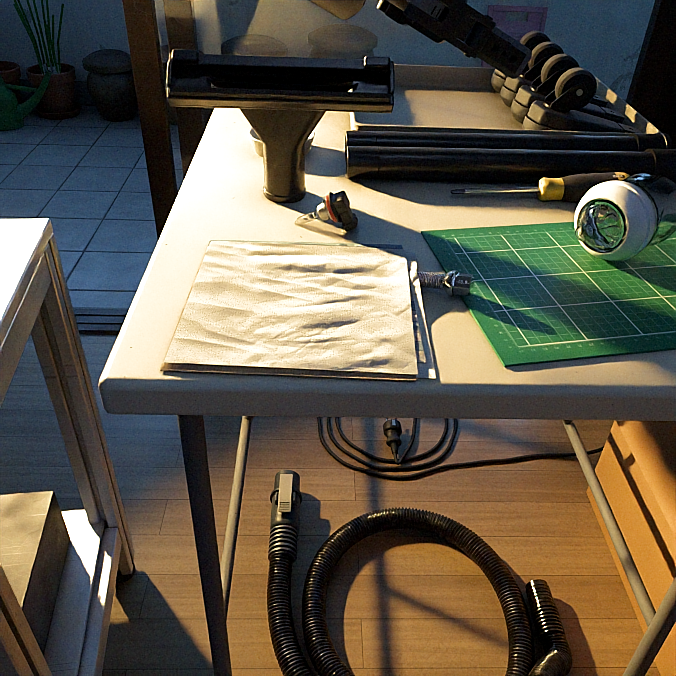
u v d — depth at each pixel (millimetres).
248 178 763
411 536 1116
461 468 1244
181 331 513
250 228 664
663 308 570
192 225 664
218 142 851
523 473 1240
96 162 2345
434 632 980
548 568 1076
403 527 1116
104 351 1485
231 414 489
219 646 756
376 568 1063
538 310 560
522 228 683
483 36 424
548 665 890
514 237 666
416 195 743
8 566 759
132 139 2538
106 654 934
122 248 1861
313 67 640
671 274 618
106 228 1952
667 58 1210
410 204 724
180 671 919
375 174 760
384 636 972
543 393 484
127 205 2080
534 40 995
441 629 984
